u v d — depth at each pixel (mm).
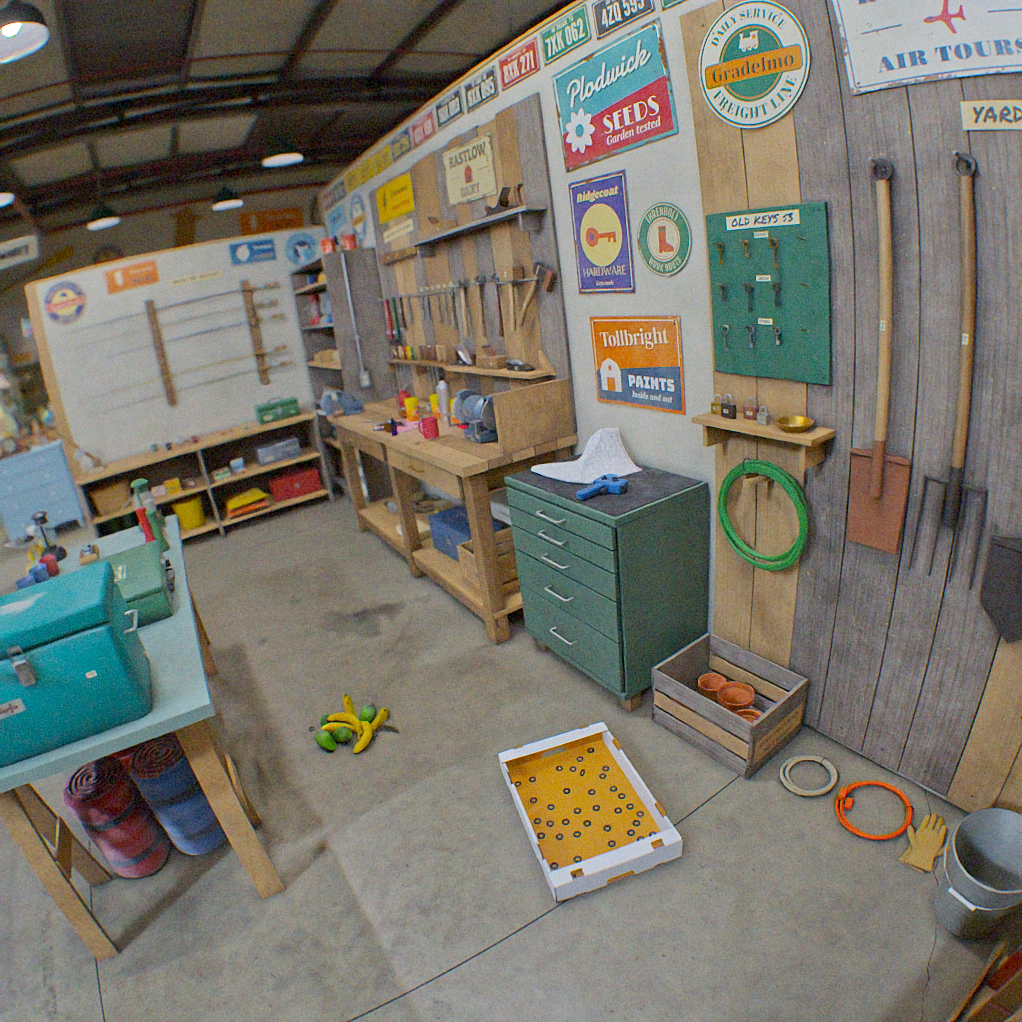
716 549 2174
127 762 1822
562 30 1924
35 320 3764
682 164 1754
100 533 4229
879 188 1215
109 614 1221
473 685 2555
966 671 1421
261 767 2164
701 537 2182
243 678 2761
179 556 2303
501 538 3160
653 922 1423
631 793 1879
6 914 1390
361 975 1344
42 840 1254
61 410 4063
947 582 1422
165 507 4727
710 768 1928
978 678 1390
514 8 5029
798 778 1808
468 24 5315
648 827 1735
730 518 2070
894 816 1568
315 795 2011
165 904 1544
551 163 2271
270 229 9827
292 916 1528
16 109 4129
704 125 1604
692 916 1419
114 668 1241
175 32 4094
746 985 1195
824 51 1196
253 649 3009
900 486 1448
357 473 4262
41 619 1131
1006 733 1333
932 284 1228
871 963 1154
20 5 1836
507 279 2649
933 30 934
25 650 1121
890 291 1301
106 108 4810
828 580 1777
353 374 4232
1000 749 1356
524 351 2849
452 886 1616
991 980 938
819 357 1566
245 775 2123
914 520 1468
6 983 1125
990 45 840
